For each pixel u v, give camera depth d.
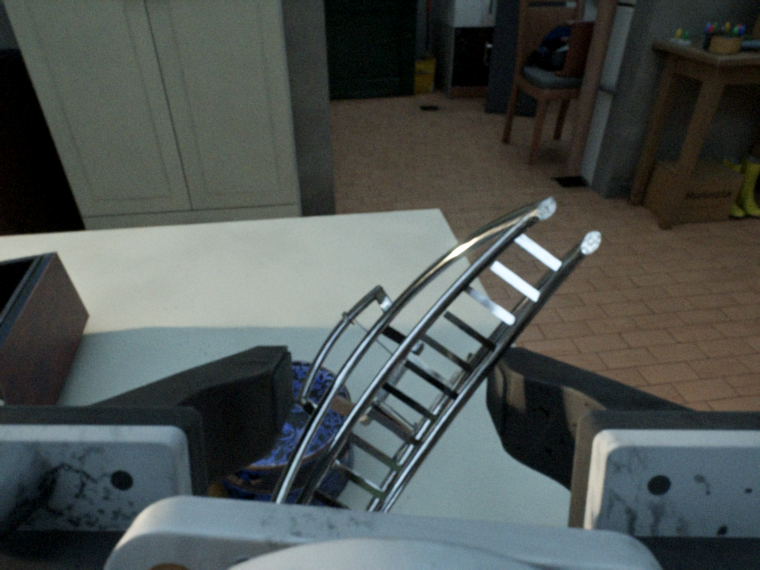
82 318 0.493
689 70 2.096
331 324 0.523
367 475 0.375
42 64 1.571
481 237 0.112
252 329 0.516
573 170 2.746
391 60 4.184
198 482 0.073
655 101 2.305
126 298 0.561
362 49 4.087
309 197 2.382
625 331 1.730
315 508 0.051
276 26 1.609
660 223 2.349
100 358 0.480
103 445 0.064
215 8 1.557
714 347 1.661
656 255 2.152
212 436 0.110
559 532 0.051
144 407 0.073
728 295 1.908
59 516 0.067
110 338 0.504
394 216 0.731
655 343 1.678
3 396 0.347
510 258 2.129
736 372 1.565
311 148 2.256
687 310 1.831
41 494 0.063
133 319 0.530
